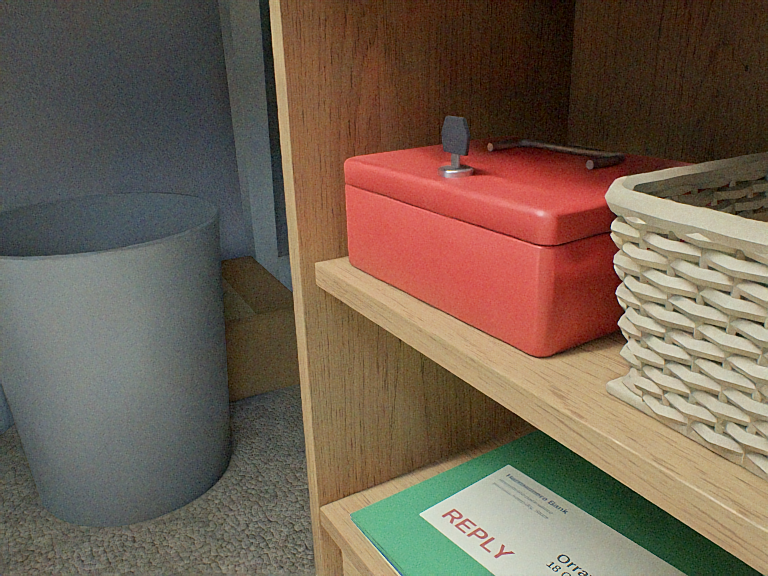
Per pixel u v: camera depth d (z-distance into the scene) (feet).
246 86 3.498
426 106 1.741
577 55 1.932
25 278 1.940
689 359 0.885
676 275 1.084
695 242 0.809
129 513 2.302
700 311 0.837
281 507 2.385
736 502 0.810
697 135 1.666
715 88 1.602
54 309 1.978
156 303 2.092
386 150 1.716
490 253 1.202
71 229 2.636
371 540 1.752
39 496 2.466
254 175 3.664
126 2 3.329
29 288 1.952
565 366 1.144
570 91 1.982
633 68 1.783
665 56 1.696
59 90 3.287
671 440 0.933
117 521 2.306
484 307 1.250
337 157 1.650
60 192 3.419
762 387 0.805
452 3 1.694
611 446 0.944
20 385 2.130
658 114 1.747
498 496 1.873
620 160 1.388
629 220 0.889
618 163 1.391
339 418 1.885
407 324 1.361
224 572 2.104
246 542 2.226
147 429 2.212
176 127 3.623
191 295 2.195
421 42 1.680
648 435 0.946
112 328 2.040
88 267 1.948
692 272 0.827
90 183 3.480
